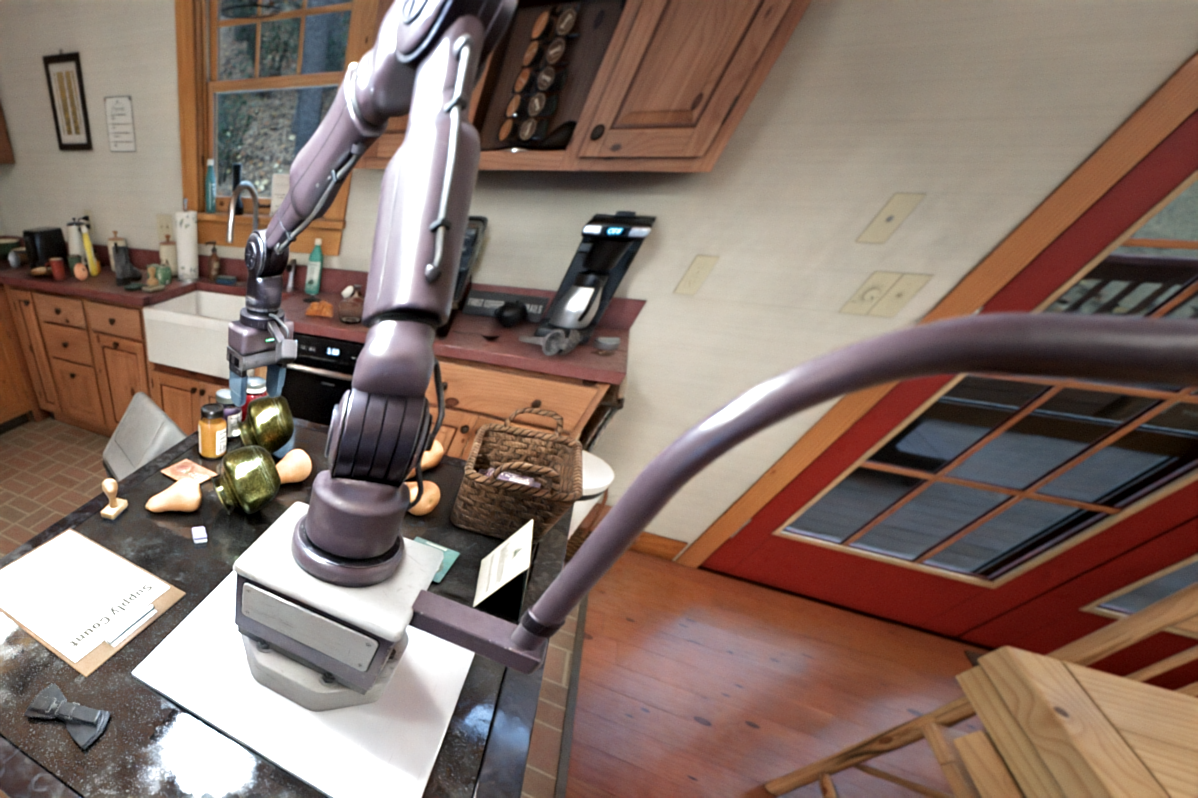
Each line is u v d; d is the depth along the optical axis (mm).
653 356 1839
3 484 2810
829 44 1267
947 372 223
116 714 591
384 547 462
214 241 2409
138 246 2737
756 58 1181
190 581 770
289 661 577
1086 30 1094
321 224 2129
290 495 956
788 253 1515
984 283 1353
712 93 1249
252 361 671
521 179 1735
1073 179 1197
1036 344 207
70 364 2876
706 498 2027
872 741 1217
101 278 2625
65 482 2820
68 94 2410
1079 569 1595
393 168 348
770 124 1389
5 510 2608
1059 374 214
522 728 572
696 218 1572
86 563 798
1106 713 772
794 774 1380
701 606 2024
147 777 532
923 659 1808
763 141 1413
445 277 344
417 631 672
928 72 1220
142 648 668
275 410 976
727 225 1546
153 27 2051
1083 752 725
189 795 516
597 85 1347
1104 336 201
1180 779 692
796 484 1845
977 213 1302
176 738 566
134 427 1542
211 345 2222
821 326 1570
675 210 1585
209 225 2428
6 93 2595
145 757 549
